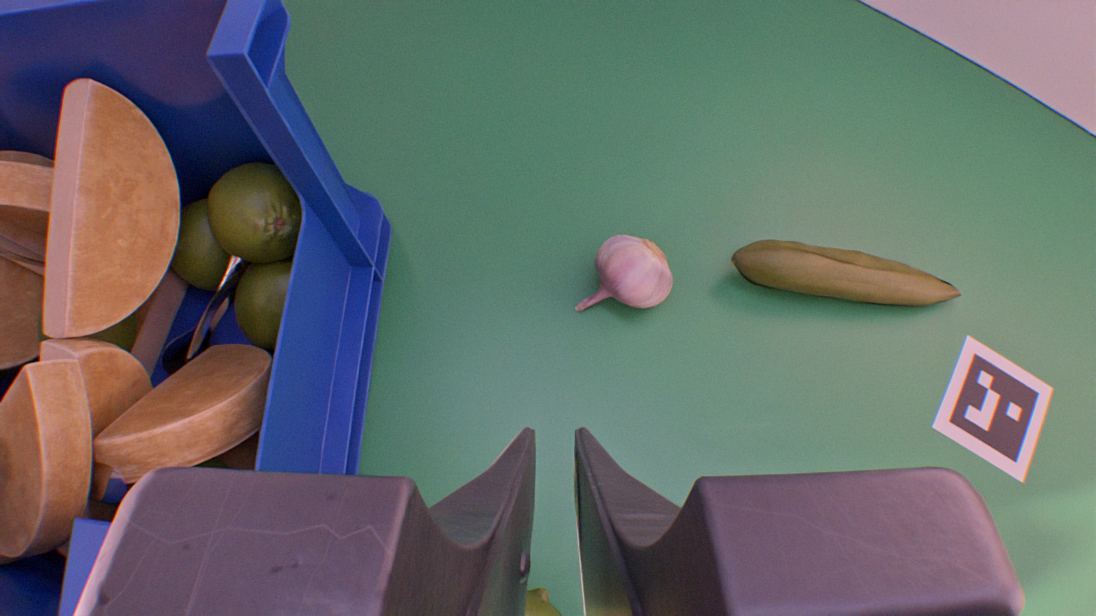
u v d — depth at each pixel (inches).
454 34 21.58
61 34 10.88
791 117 20.23
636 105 20.37
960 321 17.58
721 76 20.85
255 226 13.81
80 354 11.60
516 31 21.60
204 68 12.07
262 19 11.03
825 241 18.54
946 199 19.12
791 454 16.23
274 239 14.20
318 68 21.09
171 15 10.68
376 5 22.19
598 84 20.70
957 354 17.20
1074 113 20.14
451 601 2.10
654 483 16.00
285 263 15.42
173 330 17.31
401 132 20.02
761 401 16.77
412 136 19.96
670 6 22.07
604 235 18.61
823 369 17.08
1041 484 15.75
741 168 19.48
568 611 14.86
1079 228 18.78
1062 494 15.62
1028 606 14.55
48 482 10.15
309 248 14.13
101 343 12.43
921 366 17.08
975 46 20.81
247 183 13.90
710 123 20.12
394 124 20.14
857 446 16.28
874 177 19.40
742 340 17.41
